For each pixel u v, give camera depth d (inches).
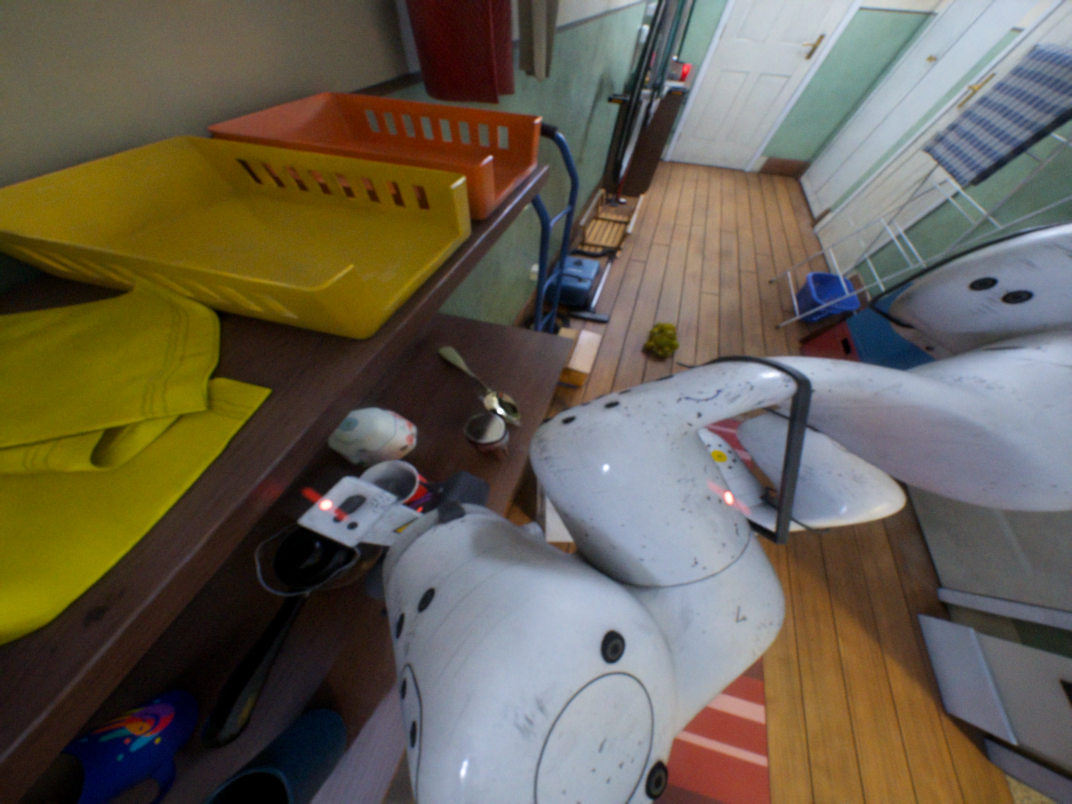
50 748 3.99
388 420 18.80
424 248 9.91
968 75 67.57
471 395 23.79
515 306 58.86
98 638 4.24
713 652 3.73
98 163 8.58
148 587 4.59
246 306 7.21
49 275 8.67
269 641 12.20
